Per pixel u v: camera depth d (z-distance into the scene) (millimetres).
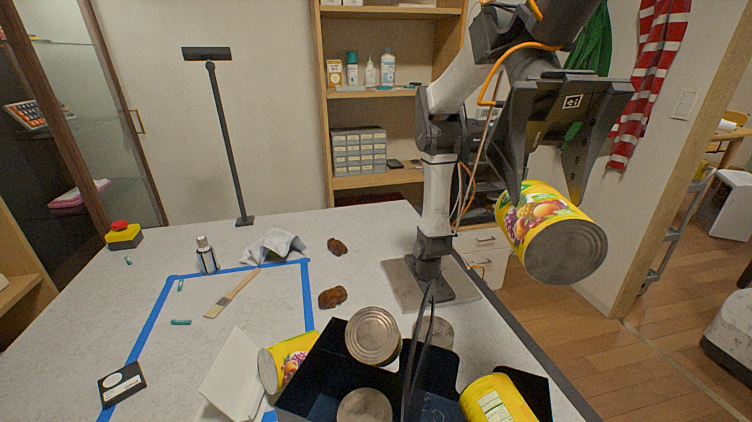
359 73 1524
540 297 1935
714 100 1236
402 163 1738
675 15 1255
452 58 1377
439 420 518
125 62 1298
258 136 1549
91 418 526
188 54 854
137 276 861
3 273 858
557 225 285
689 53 1283
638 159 1526
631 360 1537
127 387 557
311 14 1312
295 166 1659
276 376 508
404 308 734
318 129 1603
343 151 1578
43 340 670
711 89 1222
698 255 2326
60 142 989
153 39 1287
